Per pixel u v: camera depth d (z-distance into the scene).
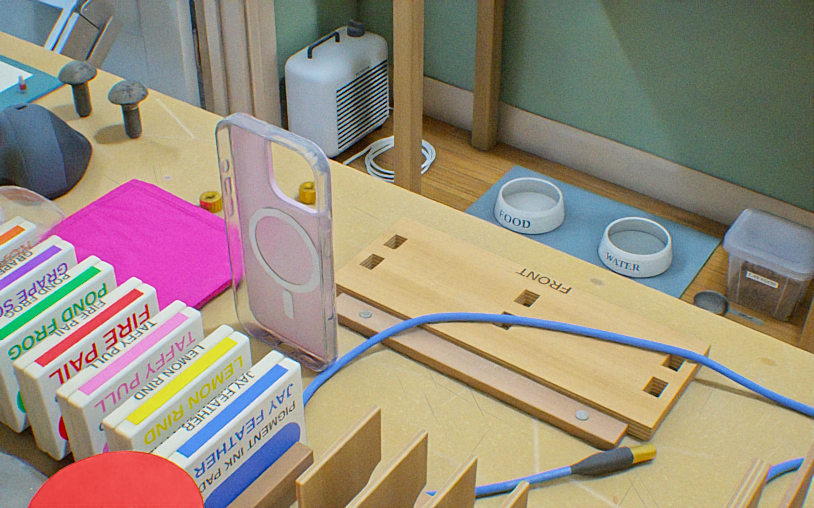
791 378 0.641
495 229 0.758
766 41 1.890
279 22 2.217
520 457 0.593
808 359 0.654
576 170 2.279
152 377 0.560
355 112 2.271
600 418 0.605
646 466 0.588
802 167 1.975
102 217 0.761
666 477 0.581
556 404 0.614
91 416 0.530
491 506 0.567
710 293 1.905
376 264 0.721
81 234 0.746
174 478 0.456
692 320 0.683
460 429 0.610
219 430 0.508
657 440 0.603
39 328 0.574
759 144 2.006
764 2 1.853
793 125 1.943
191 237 0.743
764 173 2.031
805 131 1.934
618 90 2.133
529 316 0.668
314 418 0.617
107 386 0.532
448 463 0.590
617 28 2.060
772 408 0.621
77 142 0.802
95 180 0.807
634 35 2.046
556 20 2.133
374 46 2.255
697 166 2.114
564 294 0.684
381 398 0.629
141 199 0.779
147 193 0.785
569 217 2.141
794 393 0.631
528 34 2.190
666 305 0.694
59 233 0.747
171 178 0.809
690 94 2.040
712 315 0.687
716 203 2.117
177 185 0.801
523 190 2.188
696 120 2.062
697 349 0.644
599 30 2.087
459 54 2.323
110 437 0.515
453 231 0.756
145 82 2.312
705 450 0.596
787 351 0.659
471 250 0.720
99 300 0.582
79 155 0.797
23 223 0.638
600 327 0.660
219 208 0.773
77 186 0.801
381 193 0.793
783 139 1.970
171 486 0.452
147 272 0.713
